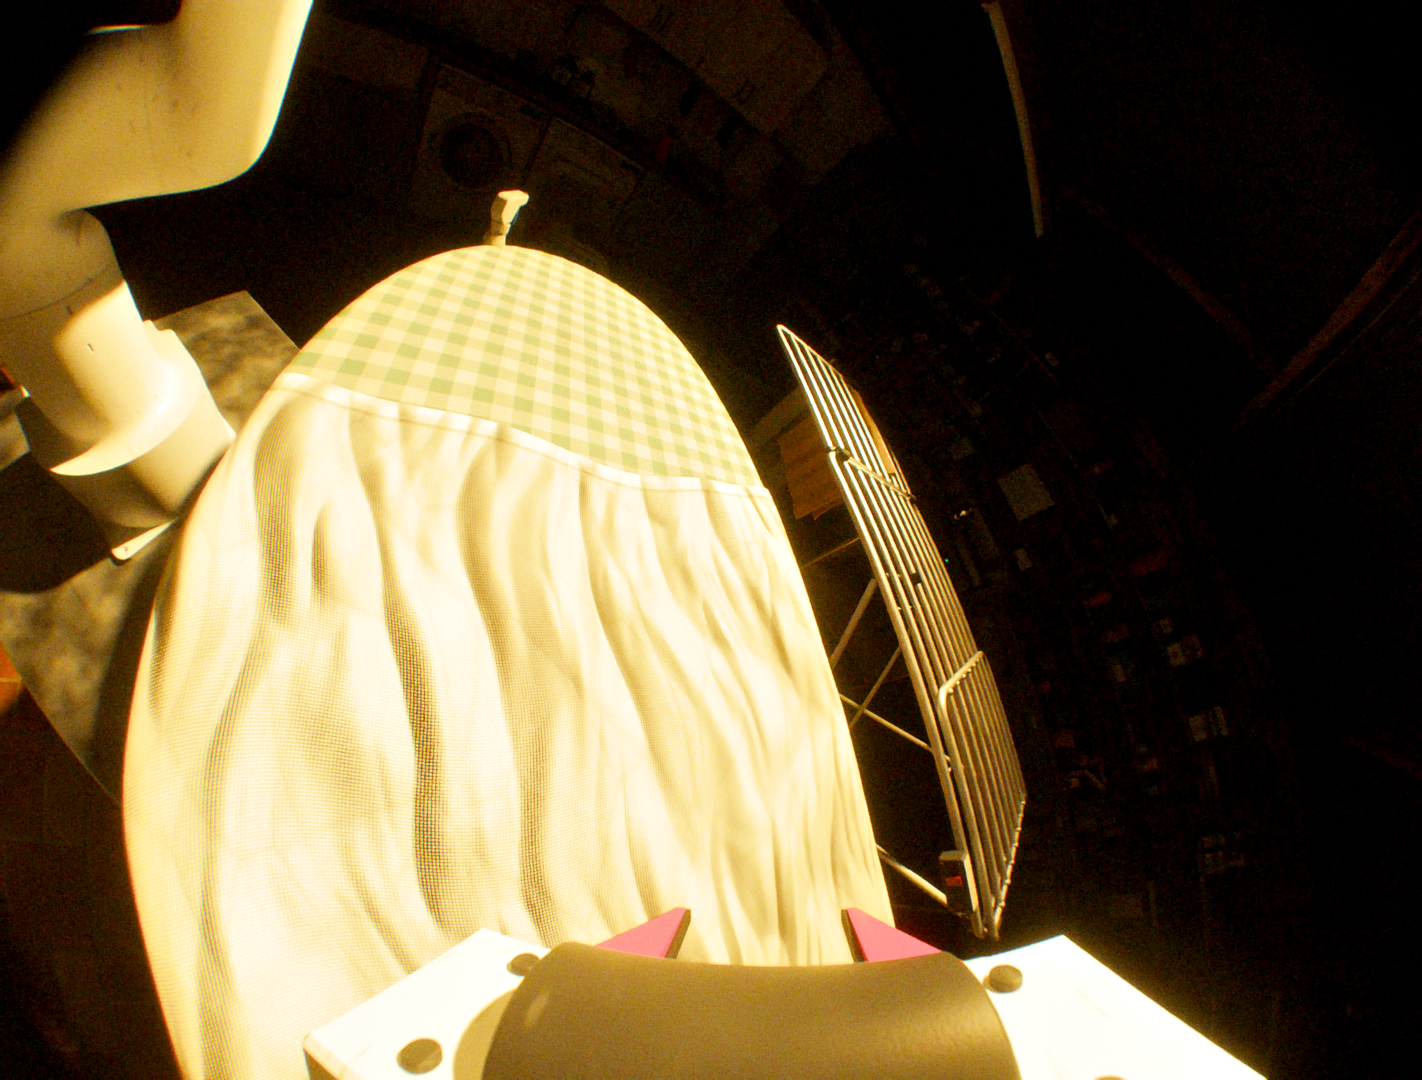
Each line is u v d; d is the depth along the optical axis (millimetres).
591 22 843
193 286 465
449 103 841
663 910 124
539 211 1495
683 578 221
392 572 118
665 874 133
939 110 1068
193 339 141
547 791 123
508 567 154
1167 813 1042
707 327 1242
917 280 2325
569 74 1011
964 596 2276
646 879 127
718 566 246
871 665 1417
